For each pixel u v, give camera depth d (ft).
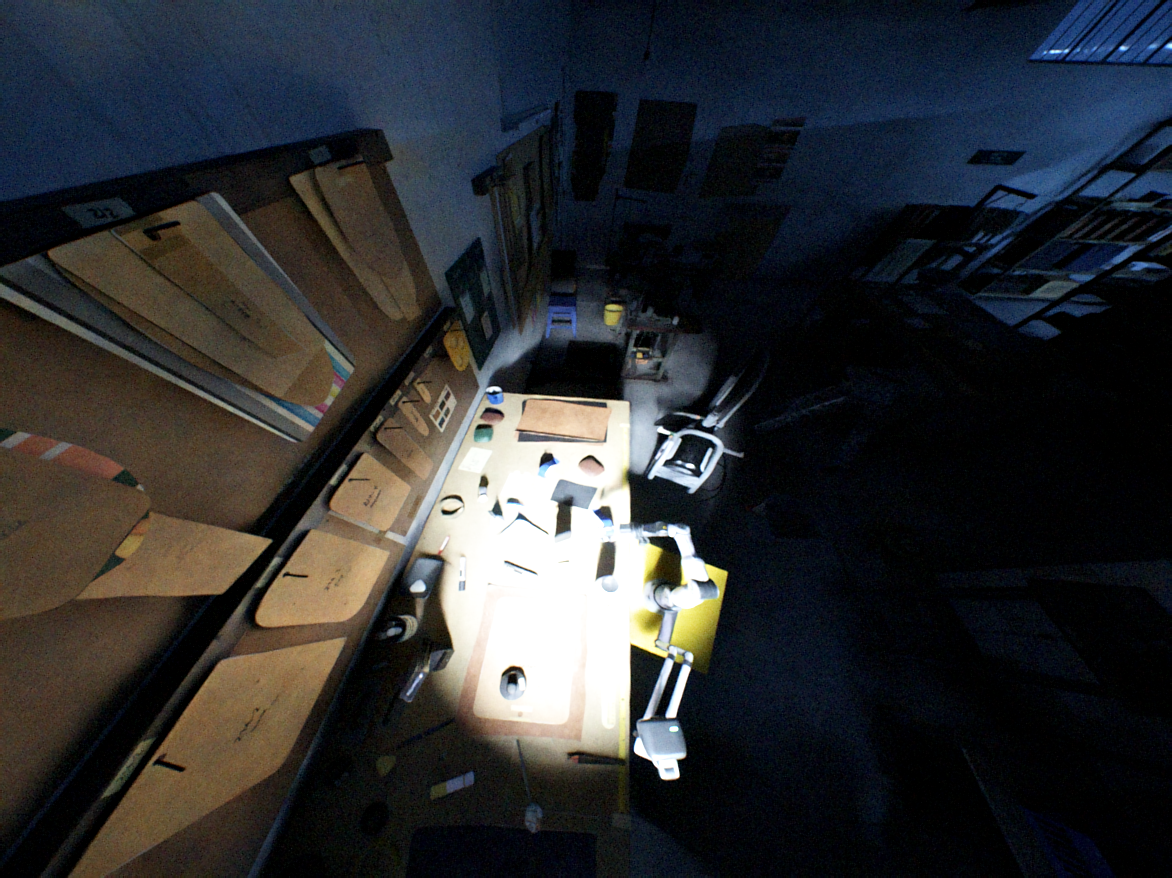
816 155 11.292
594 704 2.911
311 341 1.828
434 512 4.133
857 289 10.031
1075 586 3.639
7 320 1.006
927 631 5.664
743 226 13.456
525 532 3.924
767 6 8.615
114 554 1.167
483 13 3.909
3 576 0.929
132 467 1.337
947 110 10.054
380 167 2.517
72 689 1.248
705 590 2.660
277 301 1.621
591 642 3.228
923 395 8.840
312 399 1.927
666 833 4.089
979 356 6.900
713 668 5.240
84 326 1.057
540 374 10.219
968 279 14.660
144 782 1.376
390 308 2.597
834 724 4.818
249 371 1.522
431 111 3.117
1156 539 6.925
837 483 7.704
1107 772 4.101
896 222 12.506
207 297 1.314
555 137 8.596
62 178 1.084
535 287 8.988
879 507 7.295
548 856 2.337
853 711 4.922
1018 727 4.713
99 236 1.030
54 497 1.005
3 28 0.948
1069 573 4.620
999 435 7.550
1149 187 11.313
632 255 10.909
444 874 2.275
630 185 12.559
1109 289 9.206
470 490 4.360
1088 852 3.358
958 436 8.008
